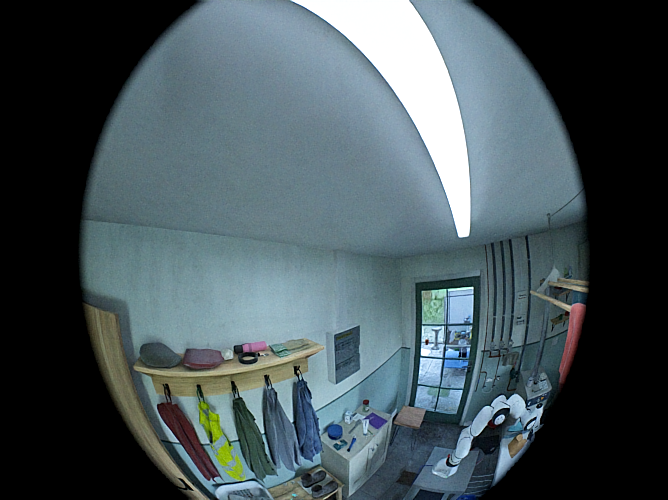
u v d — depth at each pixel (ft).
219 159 0.855
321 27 0.261
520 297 3.086
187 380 1.525
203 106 0.439
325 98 0.600
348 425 3.624
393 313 6.705
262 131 0.743
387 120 0.720
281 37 0.277
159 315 1.459
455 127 0.451
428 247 4.802
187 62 0.170
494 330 3.809
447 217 2.144
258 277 2.994
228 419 1.862
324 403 3.598
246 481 1.276
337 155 1.027
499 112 0.365
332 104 0.636
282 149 0.919
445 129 0.481
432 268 6.448
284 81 0.481
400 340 7.087
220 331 2.287
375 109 0.657
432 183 1.302
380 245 4.194
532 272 2.754
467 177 0.786
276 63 0.386
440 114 0.417
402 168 1.143
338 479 2.326
